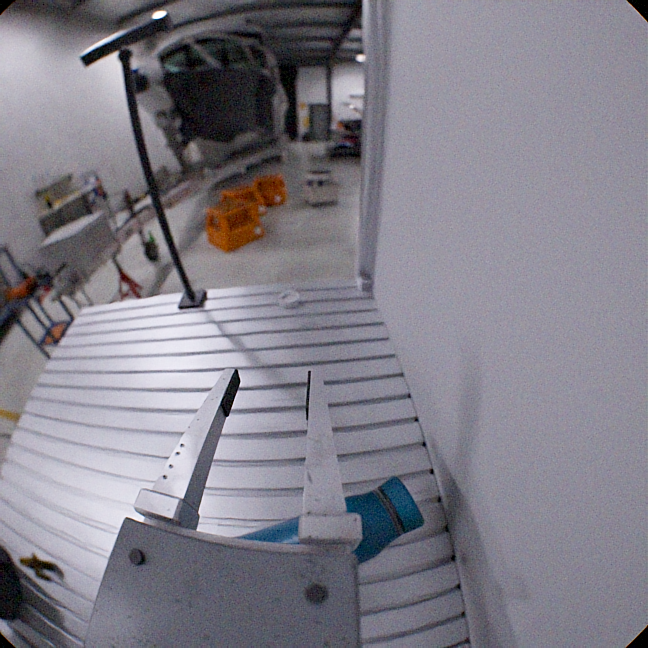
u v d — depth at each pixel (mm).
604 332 79
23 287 974
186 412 367
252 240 2523
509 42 74
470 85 133
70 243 1042
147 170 333
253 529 240
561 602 52
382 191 412
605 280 76
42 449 263
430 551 210
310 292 562
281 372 411
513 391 154
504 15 61
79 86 2130
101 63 2345
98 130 3135
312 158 6792
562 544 77
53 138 2095
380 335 465
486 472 177
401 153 304
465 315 219
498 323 172
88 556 166
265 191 3325
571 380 102
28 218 2066
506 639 72
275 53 7302
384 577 201
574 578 54
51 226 2586
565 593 53
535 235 122
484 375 192
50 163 2225
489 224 167
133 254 2606
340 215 3018
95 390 383
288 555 62
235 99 2743
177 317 515
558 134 80
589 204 77
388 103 302
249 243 2520
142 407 355
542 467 115
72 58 1587
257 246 2459
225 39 2642
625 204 55
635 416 56
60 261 1101
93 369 406
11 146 1331
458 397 235
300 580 54
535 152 102
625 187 52
